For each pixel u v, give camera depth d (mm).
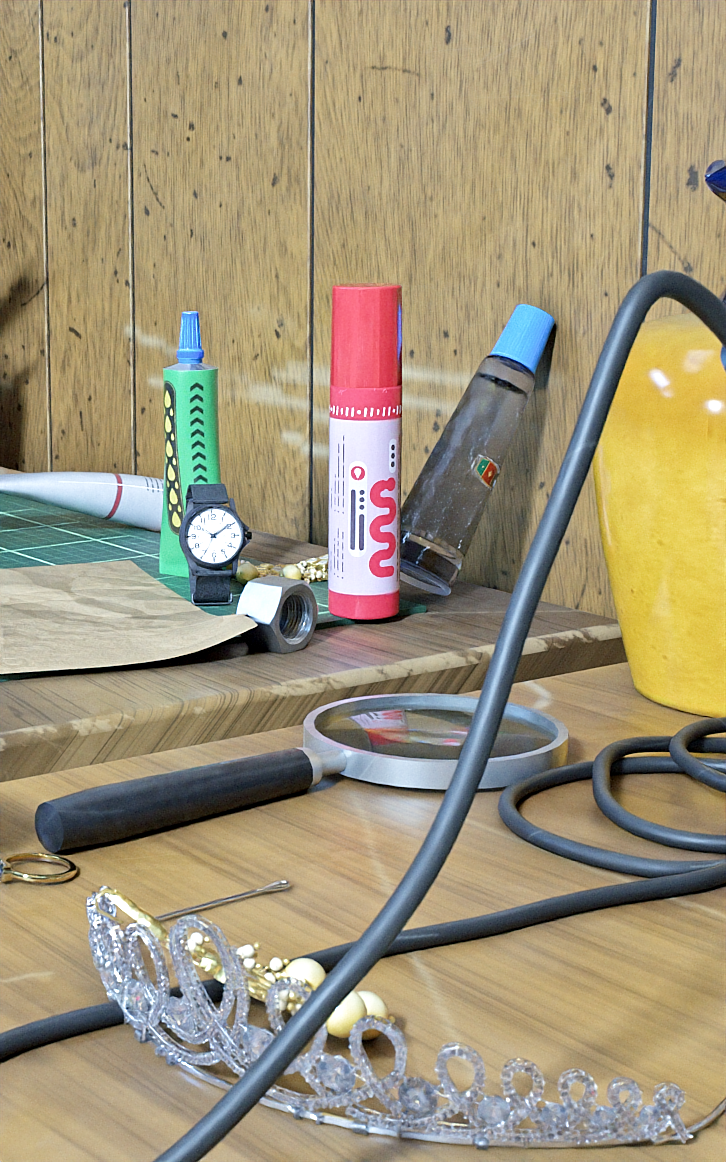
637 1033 434
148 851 553
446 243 971
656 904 508
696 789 597
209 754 641
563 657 832
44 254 1300
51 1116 402
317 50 1038
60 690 760
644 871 524
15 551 1015
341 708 661
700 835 543
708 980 461
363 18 1004
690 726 621
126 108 1198
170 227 1172
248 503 1138
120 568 961
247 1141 390
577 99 888
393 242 1005
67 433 1301
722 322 374
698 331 653
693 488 644
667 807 582
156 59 1165
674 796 591
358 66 1012
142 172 1191
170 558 946
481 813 579
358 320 828
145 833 568
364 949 350
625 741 613
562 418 918
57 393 1306
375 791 601
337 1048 430
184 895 520
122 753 728
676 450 645
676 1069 417
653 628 674
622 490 669
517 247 930
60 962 478
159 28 1158
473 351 964
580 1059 422
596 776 586
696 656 664
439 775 595
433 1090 381
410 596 908
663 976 464
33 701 746
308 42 1044
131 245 1213
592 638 839
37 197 1299
